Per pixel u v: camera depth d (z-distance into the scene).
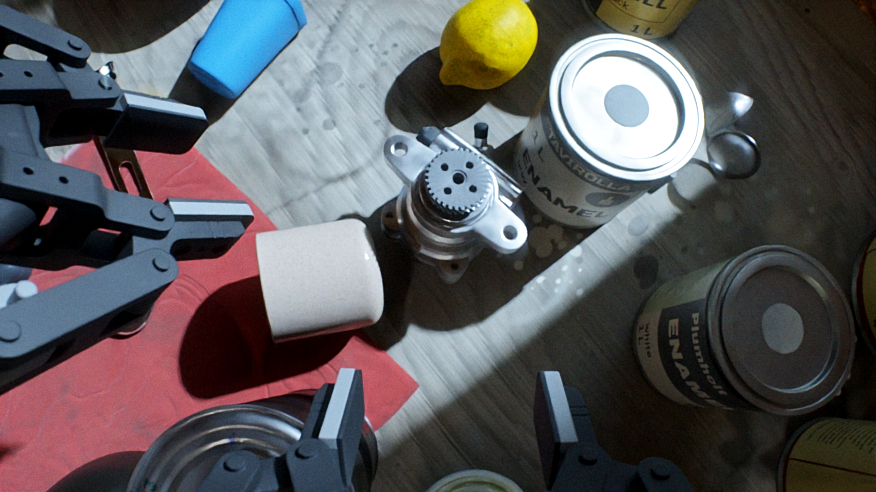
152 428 0.396
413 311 0.435
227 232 0.187
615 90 0.360
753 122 0.502
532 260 0.452
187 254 0.180
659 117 0.358
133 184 0.440
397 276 0.440
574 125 0.346
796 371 0.323
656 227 0.467
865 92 0.524
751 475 0.422
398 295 0.437
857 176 0.498
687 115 0.355
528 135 0.415
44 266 0.149
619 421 0.425
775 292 0.335
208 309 0.421
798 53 0.527
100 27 0.475
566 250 0.456
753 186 0.485
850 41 0.540
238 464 0.134
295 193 0.450
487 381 0.426
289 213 0.446
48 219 0.427
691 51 0.515
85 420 0.393
